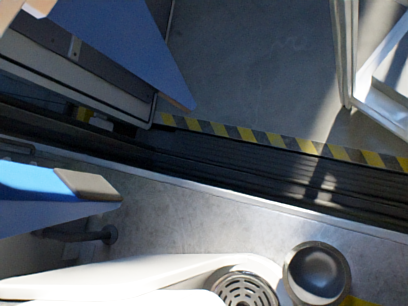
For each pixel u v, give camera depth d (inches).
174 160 67.43
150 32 4.87
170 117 68.77
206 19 69.32
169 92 6.13
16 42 40.99
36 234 22.39
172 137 69.56
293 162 61.05
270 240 23.09
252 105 64.38
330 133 59.82
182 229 24.92
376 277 21.05
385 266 20.99
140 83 63.21
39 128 42.99
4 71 40.68
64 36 46.52
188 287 19.90
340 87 50.88
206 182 65.03
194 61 68.90
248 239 23.51
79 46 48.63
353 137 58.68
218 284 22.23
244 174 63.17
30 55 42.87
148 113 67.68
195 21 69.96
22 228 5.43
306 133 60.96
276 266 22.08
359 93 53.54
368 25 60.29
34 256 23.18
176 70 5.88
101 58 53.38
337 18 33.03
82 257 26.79
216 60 67.58
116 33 4.43
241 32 66.84
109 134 55.27
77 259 27.04
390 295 20.72
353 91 52.61
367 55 59.71
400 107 51.64
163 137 70.05
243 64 65.90
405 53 48.62
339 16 32.79
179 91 6.35
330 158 60.20
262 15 66.06
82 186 6.51
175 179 25.54
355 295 21.25
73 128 49.19
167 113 69.08
